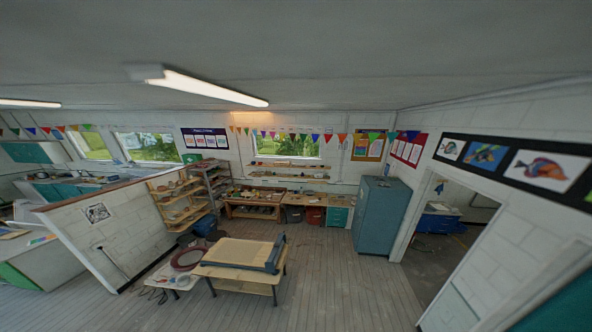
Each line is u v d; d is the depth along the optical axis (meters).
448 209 3.218
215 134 3.459
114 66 0.696
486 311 1.102
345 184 3.617
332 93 1.292
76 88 1.183
